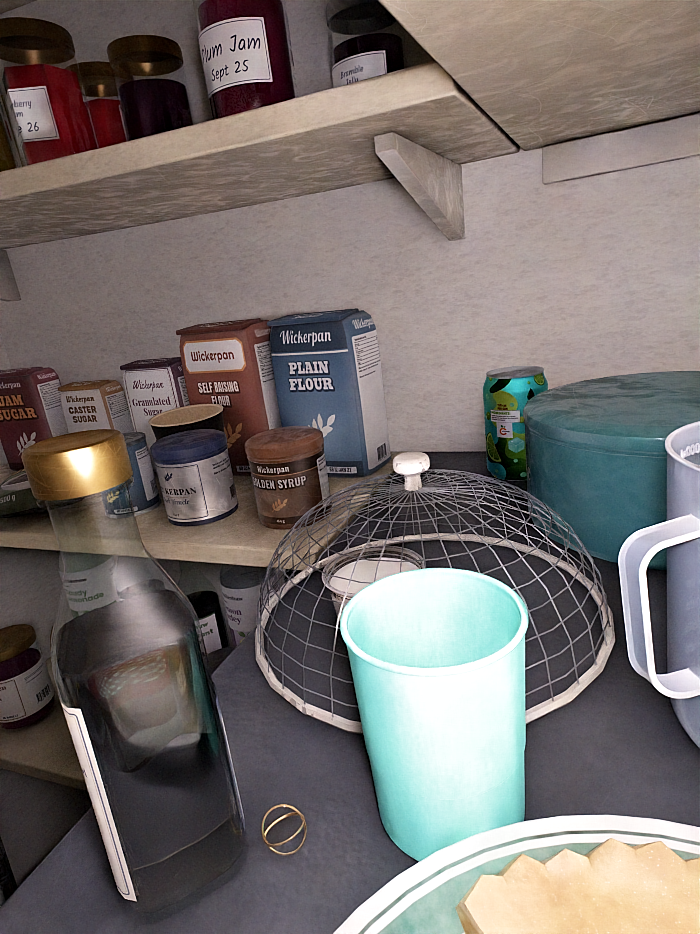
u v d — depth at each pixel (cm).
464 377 73.9
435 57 30.6
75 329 94.5
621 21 29.6
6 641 90.3
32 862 108.1
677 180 59.7
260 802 28.7
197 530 62.2
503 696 22.2
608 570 44.7
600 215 63.0
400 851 25.5
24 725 91.4
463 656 28.5
